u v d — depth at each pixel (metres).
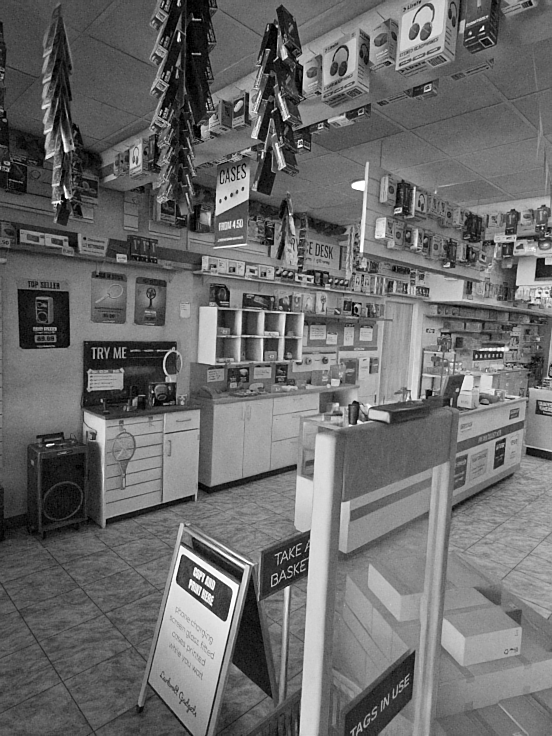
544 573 3.206
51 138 1.750
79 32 2.074
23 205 3.313
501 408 4.761
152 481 3.813
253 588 1.747
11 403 3.400
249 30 1.995
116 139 3.316
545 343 11.583
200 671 1.734
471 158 3.353
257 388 4.715
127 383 4.004
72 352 3.669
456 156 3.319
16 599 2.640
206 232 4.314
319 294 5.394
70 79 2.502
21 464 3.489
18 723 1.860
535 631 1.973
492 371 8.525
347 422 3.267
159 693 1.862
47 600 2.642
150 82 2.487
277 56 1.657
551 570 3.251
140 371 4.079
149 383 3.919
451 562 2.081
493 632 1.617
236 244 3.292
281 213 4.072
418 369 7.625
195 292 4.420
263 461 4.731
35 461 3.255
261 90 1.668
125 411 3.660
